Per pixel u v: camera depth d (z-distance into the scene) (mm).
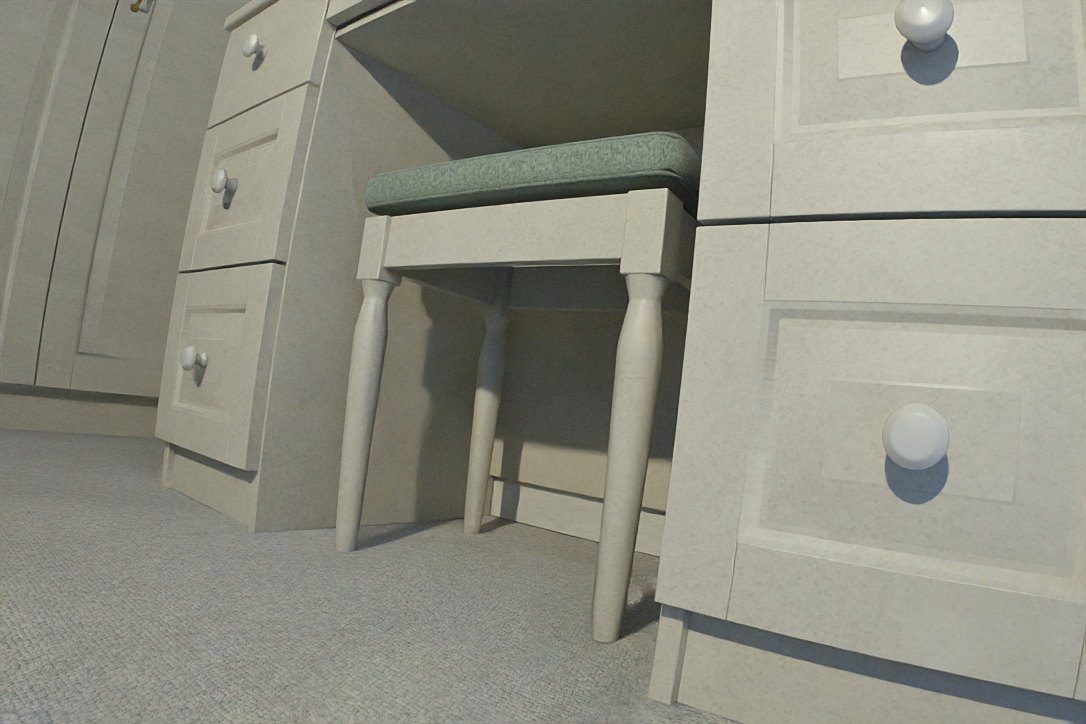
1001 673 283
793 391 373
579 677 443
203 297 830
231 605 480
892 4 352
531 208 609
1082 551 272
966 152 320
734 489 382
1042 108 302
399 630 491
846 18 367
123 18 1239
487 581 670
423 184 669
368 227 727
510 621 550
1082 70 290
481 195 640
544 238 597
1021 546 291
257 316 731
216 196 850
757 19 402
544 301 880
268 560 623
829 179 366
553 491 1006
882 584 325
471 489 902
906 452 300
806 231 372
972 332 318
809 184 373
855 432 345
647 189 537
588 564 804
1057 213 293
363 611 522
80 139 1208
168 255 1403
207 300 821
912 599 315
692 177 545
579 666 464
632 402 526
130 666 343
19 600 394
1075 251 283
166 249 1398
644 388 526
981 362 312
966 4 323
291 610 495
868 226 350
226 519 765
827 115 376
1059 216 296
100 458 1033
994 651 286
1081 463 279
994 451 300
